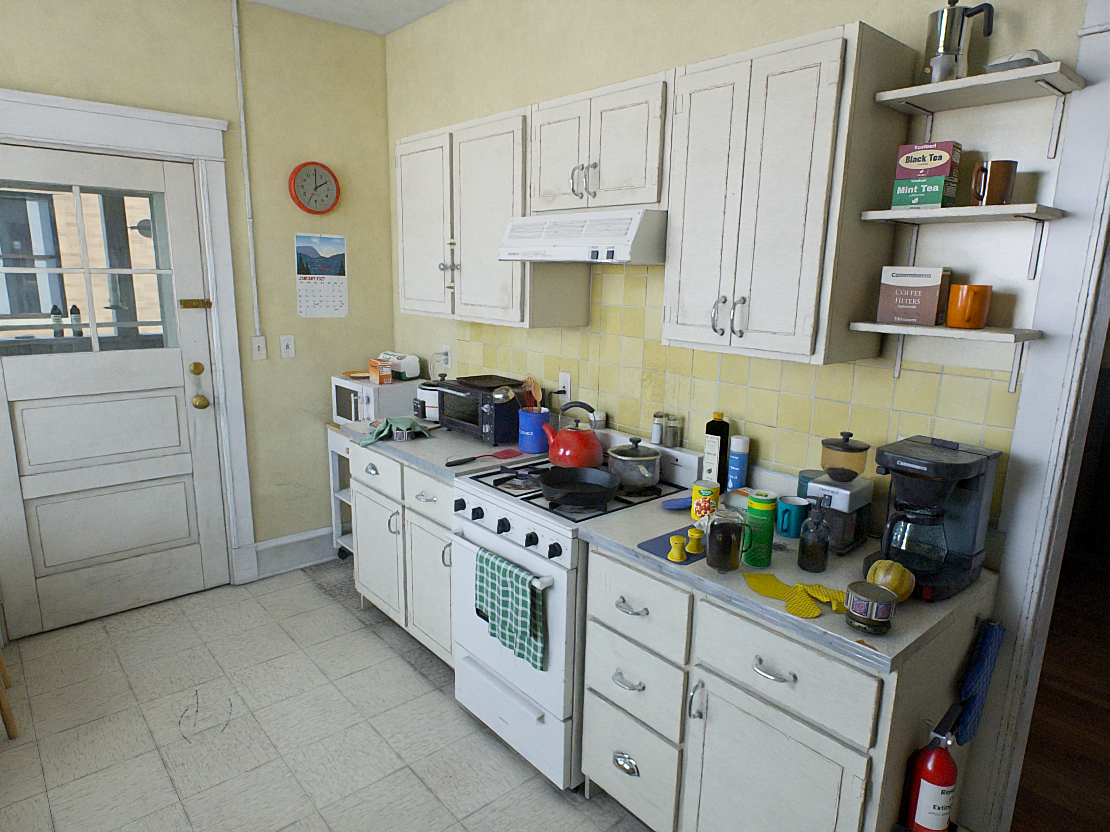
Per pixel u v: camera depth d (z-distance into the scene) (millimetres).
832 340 1655
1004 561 1658
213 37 3029
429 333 3571
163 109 2955
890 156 1682
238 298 3288
